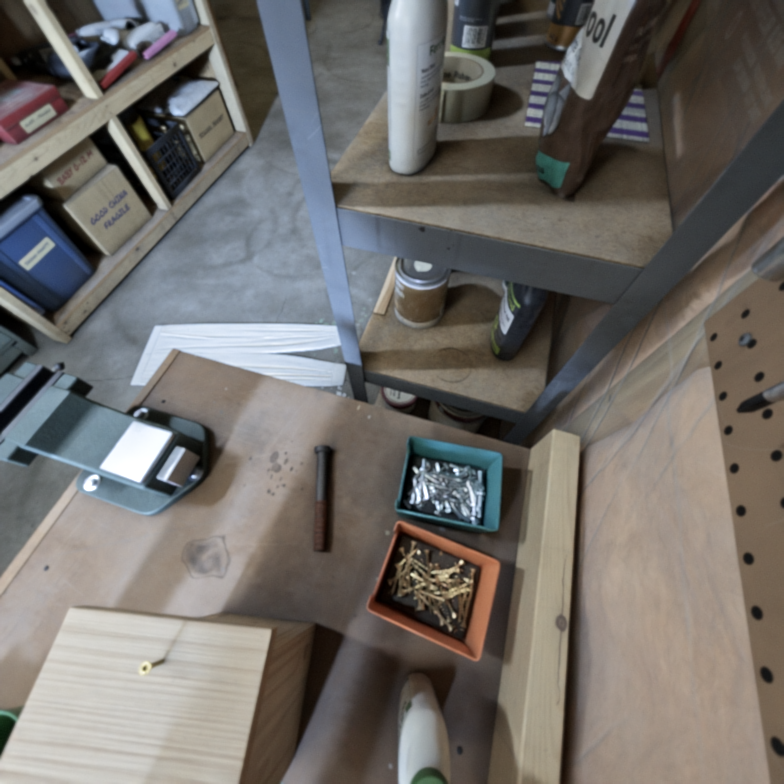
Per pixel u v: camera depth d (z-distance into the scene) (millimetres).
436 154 416
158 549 483
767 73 328
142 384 1632
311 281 1953
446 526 492
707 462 274
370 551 482
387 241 388
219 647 264
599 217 360
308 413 582
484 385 653
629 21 258
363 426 571
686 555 278
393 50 302
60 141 1507
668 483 306
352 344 597
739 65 391
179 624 271
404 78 315
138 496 502
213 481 528
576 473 445
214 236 2133
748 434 199
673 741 261
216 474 533
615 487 390
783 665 152
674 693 271
